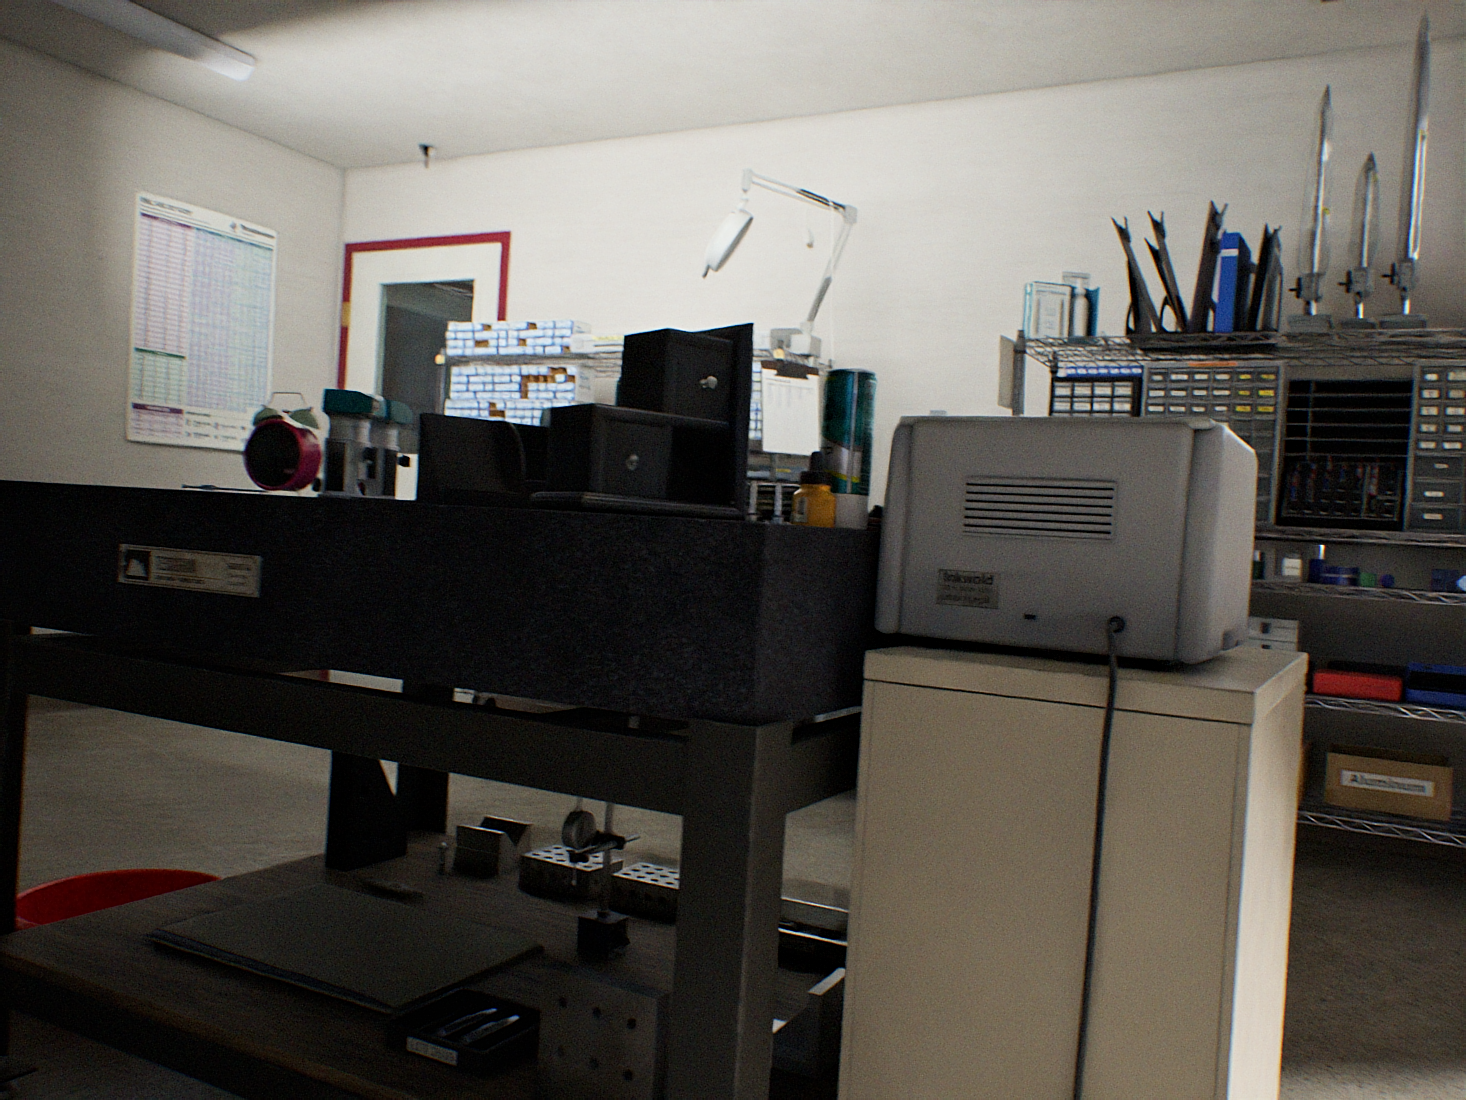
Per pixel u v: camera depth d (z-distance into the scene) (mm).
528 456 1653
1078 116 4408
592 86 4733
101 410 5055
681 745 1219
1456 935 3045
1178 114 4247
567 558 1292
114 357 5091
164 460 5323
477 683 1346
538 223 5540
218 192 5479
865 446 1452
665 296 5216
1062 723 1214
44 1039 1979
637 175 5293
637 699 1247
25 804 3456
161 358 5278
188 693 1562
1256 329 3855
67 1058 1917
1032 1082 1222
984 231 4564
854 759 1404
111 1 4141
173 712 1575
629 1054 1324
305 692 1465
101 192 5000
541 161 5538
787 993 1766
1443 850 3834
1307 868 3631
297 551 1479
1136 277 3754
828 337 4855
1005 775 1240
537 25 4188
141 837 3189
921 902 1279
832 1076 1502
